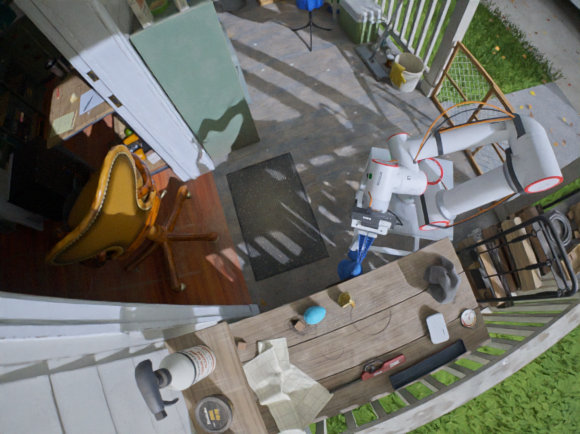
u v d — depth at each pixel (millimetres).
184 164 1838
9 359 238
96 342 410
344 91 2142
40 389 255
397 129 2004
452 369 940
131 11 1162
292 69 2258
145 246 1955
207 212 1973
